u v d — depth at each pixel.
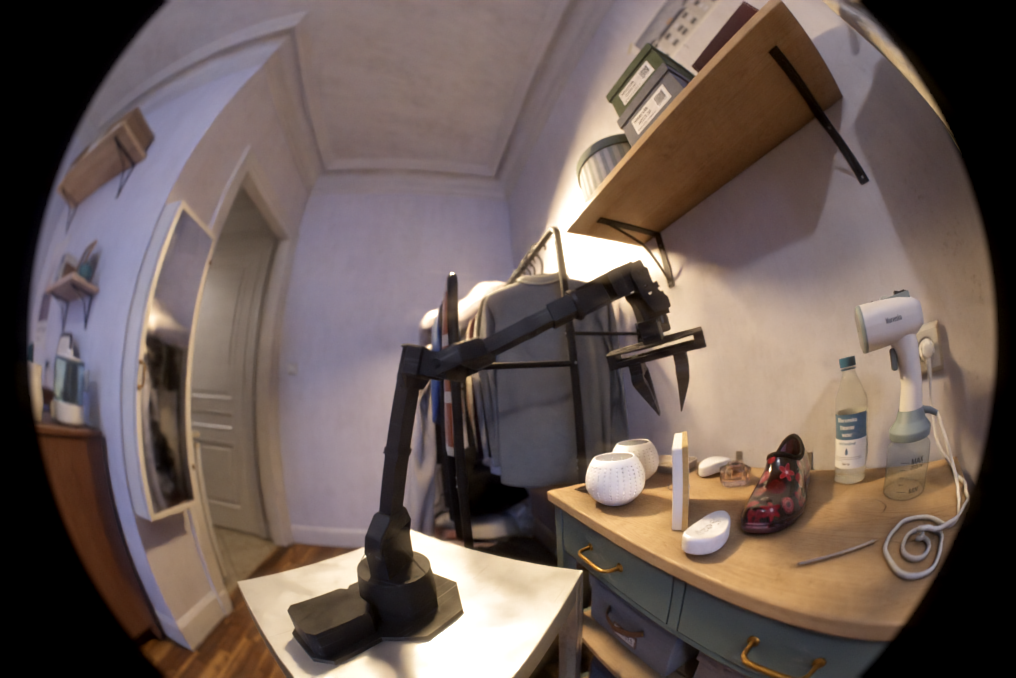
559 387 0.945
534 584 0.396
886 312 0.149
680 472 0.337
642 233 0.796
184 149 0.476
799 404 0.392
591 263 1.195
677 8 0.421
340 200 1.967
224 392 1.391
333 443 1.603
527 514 1.362
